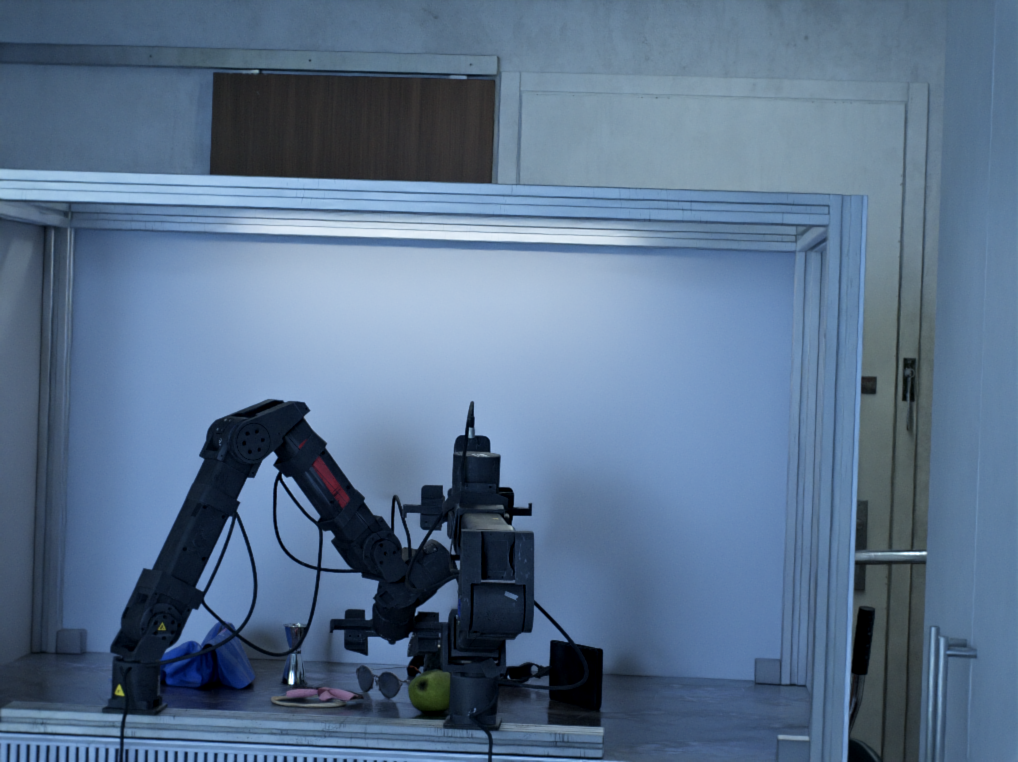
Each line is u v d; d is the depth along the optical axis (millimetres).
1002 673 2271
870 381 5514
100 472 3900
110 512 3900
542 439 3856
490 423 3861
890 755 5541
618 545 3851
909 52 5534
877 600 5525
